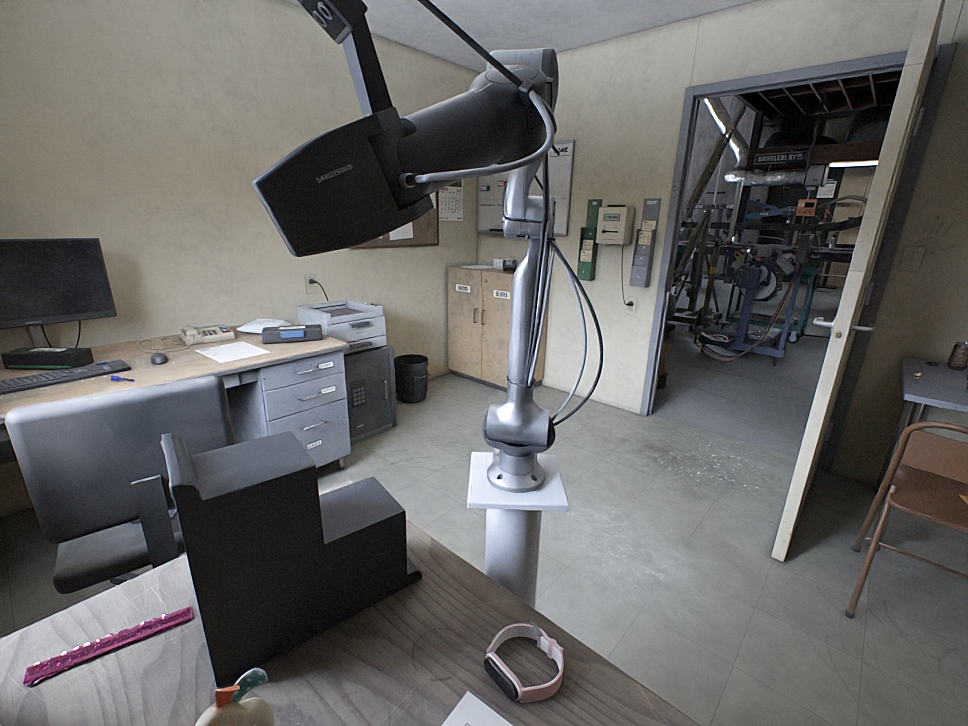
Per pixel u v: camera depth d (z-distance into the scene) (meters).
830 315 6.998
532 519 0.798
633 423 3.101
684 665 1.412
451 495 2.254
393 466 2.506
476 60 3.257
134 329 2.242
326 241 0.343
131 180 2.106
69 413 0.997
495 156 0.410
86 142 1.965
